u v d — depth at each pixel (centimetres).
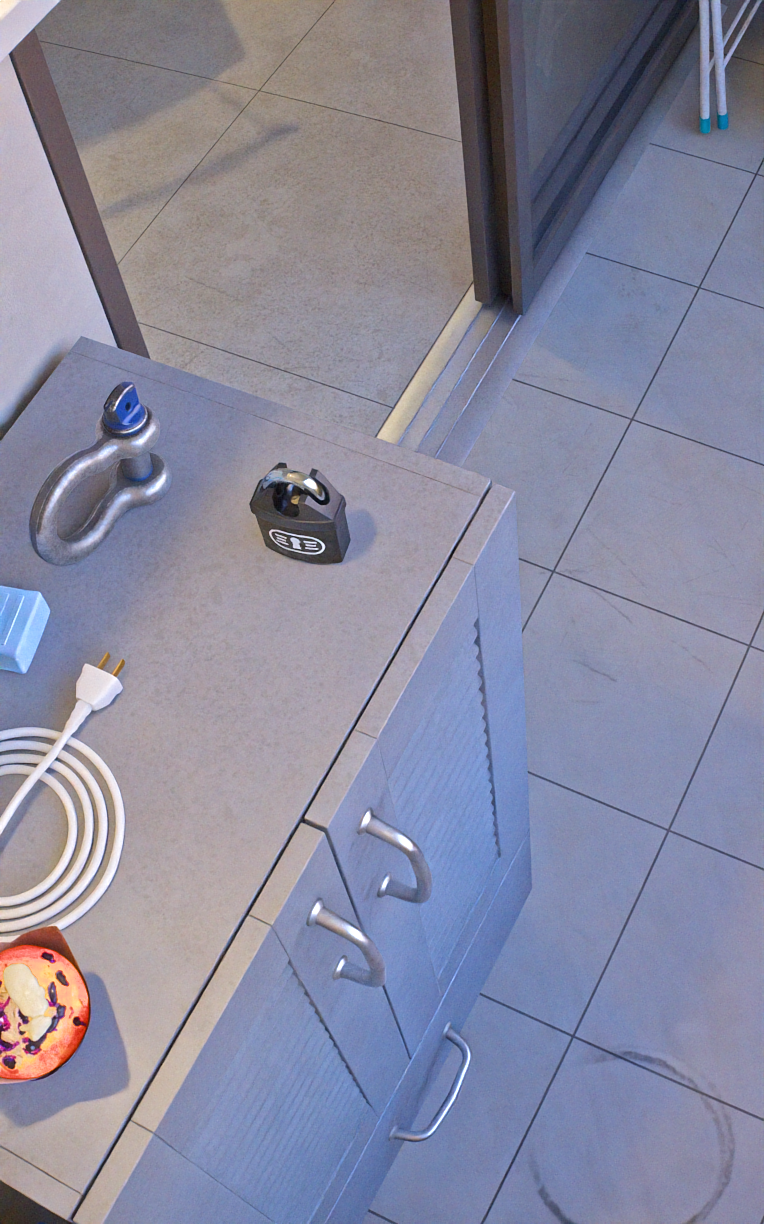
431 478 105.7
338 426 109.1
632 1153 165.3
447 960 144.7
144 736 97.4
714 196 243.6
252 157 261.1
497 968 179.2
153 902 91.1
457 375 228.0
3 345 111.5
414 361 231.3
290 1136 114.4
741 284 232.5
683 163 248.6
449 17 276.9
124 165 264.2
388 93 266.5
